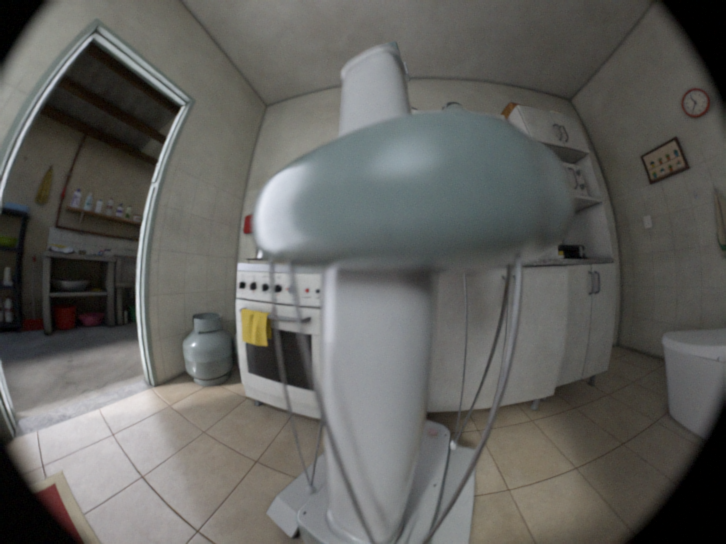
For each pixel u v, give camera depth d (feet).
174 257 3.004
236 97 4.103
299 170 0.459
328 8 2.388
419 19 2.544
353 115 0.784
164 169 2.573
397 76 0.714
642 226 1.761
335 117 4.867
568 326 1.895
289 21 2.625
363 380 0.569
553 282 1.917
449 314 2.240
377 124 0.352
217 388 2.716
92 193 3.364
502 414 1.997
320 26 2.875
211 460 1.196
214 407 2.178
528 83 3.416
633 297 2.003
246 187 5.248
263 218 0.562
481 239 0.291
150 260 2.456
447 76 4.194
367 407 0.546
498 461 1.190
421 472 0.981
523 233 0.285
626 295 2.245
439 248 0.326
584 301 1.854
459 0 1.801
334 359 0.650
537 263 1.953
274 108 5.526
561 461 0.758
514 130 0.263
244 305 2.544
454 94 4.175
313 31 3.005
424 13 2.355
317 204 0.413
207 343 2.830
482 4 1.708
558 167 0.293
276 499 0.775
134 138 4.265
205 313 3.441
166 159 2.570
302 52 3.635
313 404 2.160
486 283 2.174
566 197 0.294
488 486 0.911
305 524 0.528
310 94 5.246
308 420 2.352
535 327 1.917
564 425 1.227
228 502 0.754
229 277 4.661
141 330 2.194
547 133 2.244
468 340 2.138
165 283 2.764
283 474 1.293
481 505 0.721
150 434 1.125
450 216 0.289
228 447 1.487
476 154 0.259
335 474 0.581
